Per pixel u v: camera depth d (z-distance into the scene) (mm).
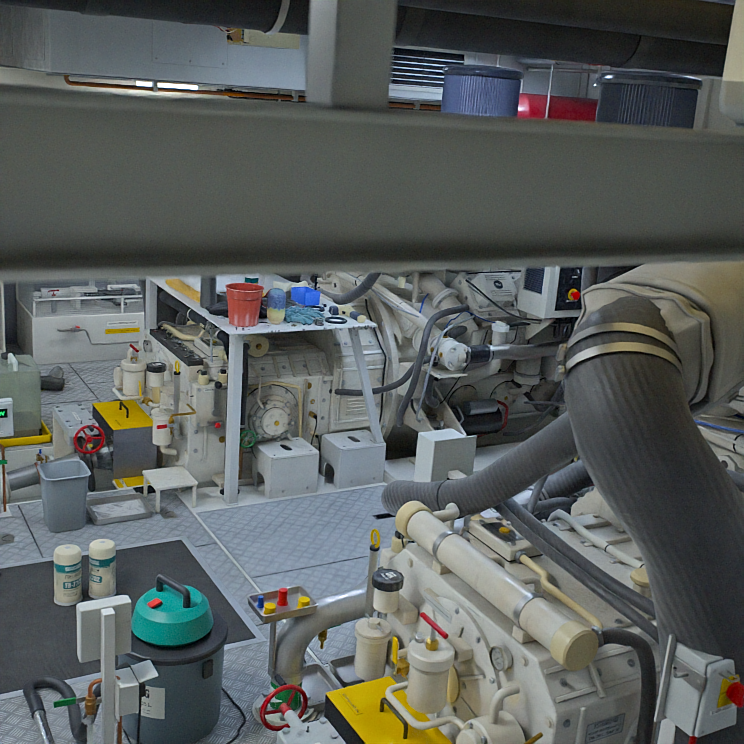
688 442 1809
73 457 4531
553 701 2241
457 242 691
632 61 2245
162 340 4594
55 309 6025
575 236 742
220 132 586
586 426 1858
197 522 4125
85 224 563
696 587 1850
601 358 1862
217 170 592
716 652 1905
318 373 4624
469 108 4032
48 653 3136
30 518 4043
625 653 2383
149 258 584
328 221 637
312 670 3132
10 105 526
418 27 1952
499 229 706
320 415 4682
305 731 2481
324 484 4613
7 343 6462
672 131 724
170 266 567
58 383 5587
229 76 4947
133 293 6780
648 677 2275
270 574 3748
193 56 4828
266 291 4733
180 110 544
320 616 2871
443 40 2011
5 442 4743
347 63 594
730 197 811
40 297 6352
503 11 1905
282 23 1836
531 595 2336
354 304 4819
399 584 2638
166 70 4788
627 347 1849
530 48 2110
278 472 4387
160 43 4734
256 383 4466
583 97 6056
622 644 2263
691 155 776
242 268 588
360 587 2994
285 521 4199
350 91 600
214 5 1760
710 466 1823
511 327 4853
